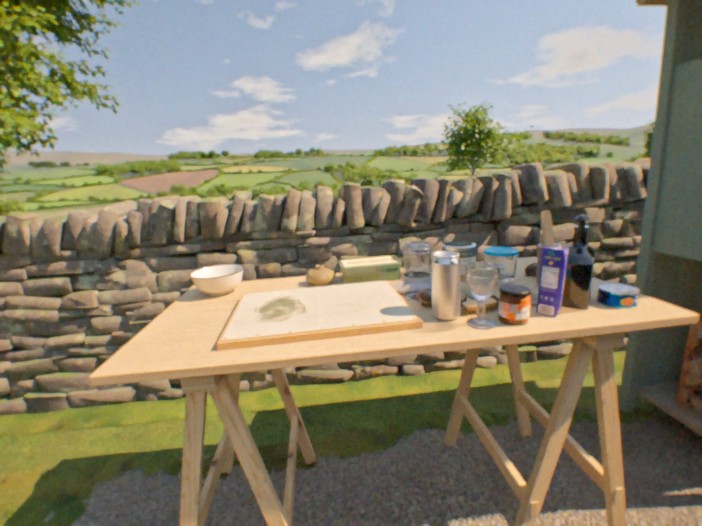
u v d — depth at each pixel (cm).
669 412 138.3
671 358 152.6
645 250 139.4
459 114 4966.6
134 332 183.2
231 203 192.0
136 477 137.6
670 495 114.7
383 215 186.8
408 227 189.0
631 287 85.8
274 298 100.6
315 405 177.1
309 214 183.4
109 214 173.4
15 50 401.7
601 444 91.9
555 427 86.9
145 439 159.3
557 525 108.3
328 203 185.5
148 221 179.9
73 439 161.5
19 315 177.7
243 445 80.0
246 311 91.6
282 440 154.1
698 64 114.7
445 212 189.2
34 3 459.1
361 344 73.8
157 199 181.3
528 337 73.8
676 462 127.4
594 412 157.2
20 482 136.9
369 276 115.7
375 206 186.5
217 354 73.3
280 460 140.4
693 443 135.3
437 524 111.8
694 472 122.5
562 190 191.9
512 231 196.5
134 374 67.8
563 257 77.8
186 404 76.5
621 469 92.2
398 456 140.8
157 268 184.2
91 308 182.9
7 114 359.8
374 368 196.4
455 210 193.7
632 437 141.2
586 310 83.2
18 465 146.7
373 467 136.2
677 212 126.6
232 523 116.4
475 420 124.6
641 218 201.7
